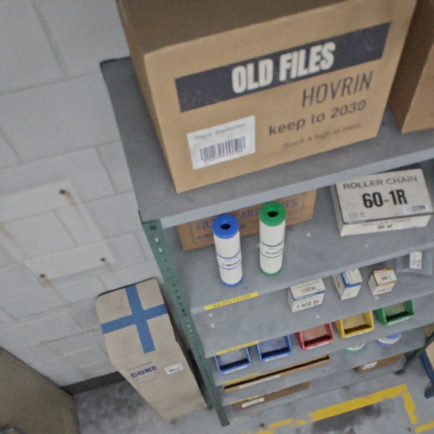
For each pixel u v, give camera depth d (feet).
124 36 3.419
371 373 9.329
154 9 2.279
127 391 9.693
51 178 4.403
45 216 4.829
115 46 3.465
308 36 2.384
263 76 2.507
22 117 3.762
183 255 4.538
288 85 2.617
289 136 2.974
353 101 2.883
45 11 3.122
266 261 4.237
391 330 6.937
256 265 4.490
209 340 5.586
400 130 3.245
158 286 6.347
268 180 3.139
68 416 8.838
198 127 2.676
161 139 2.883
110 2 3.187
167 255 3.428
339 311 5.685
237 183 3.135
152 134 3.283
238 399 7.912
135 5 2.289
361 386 9.652
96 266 5.863
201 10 2.272
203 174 3.030
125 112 3.352
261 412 9.505
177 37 2.215
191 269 4.487
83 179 4.527
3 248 5.080
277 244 3.983
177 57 2.257
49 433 7.725
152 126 3.306
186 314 4.381
